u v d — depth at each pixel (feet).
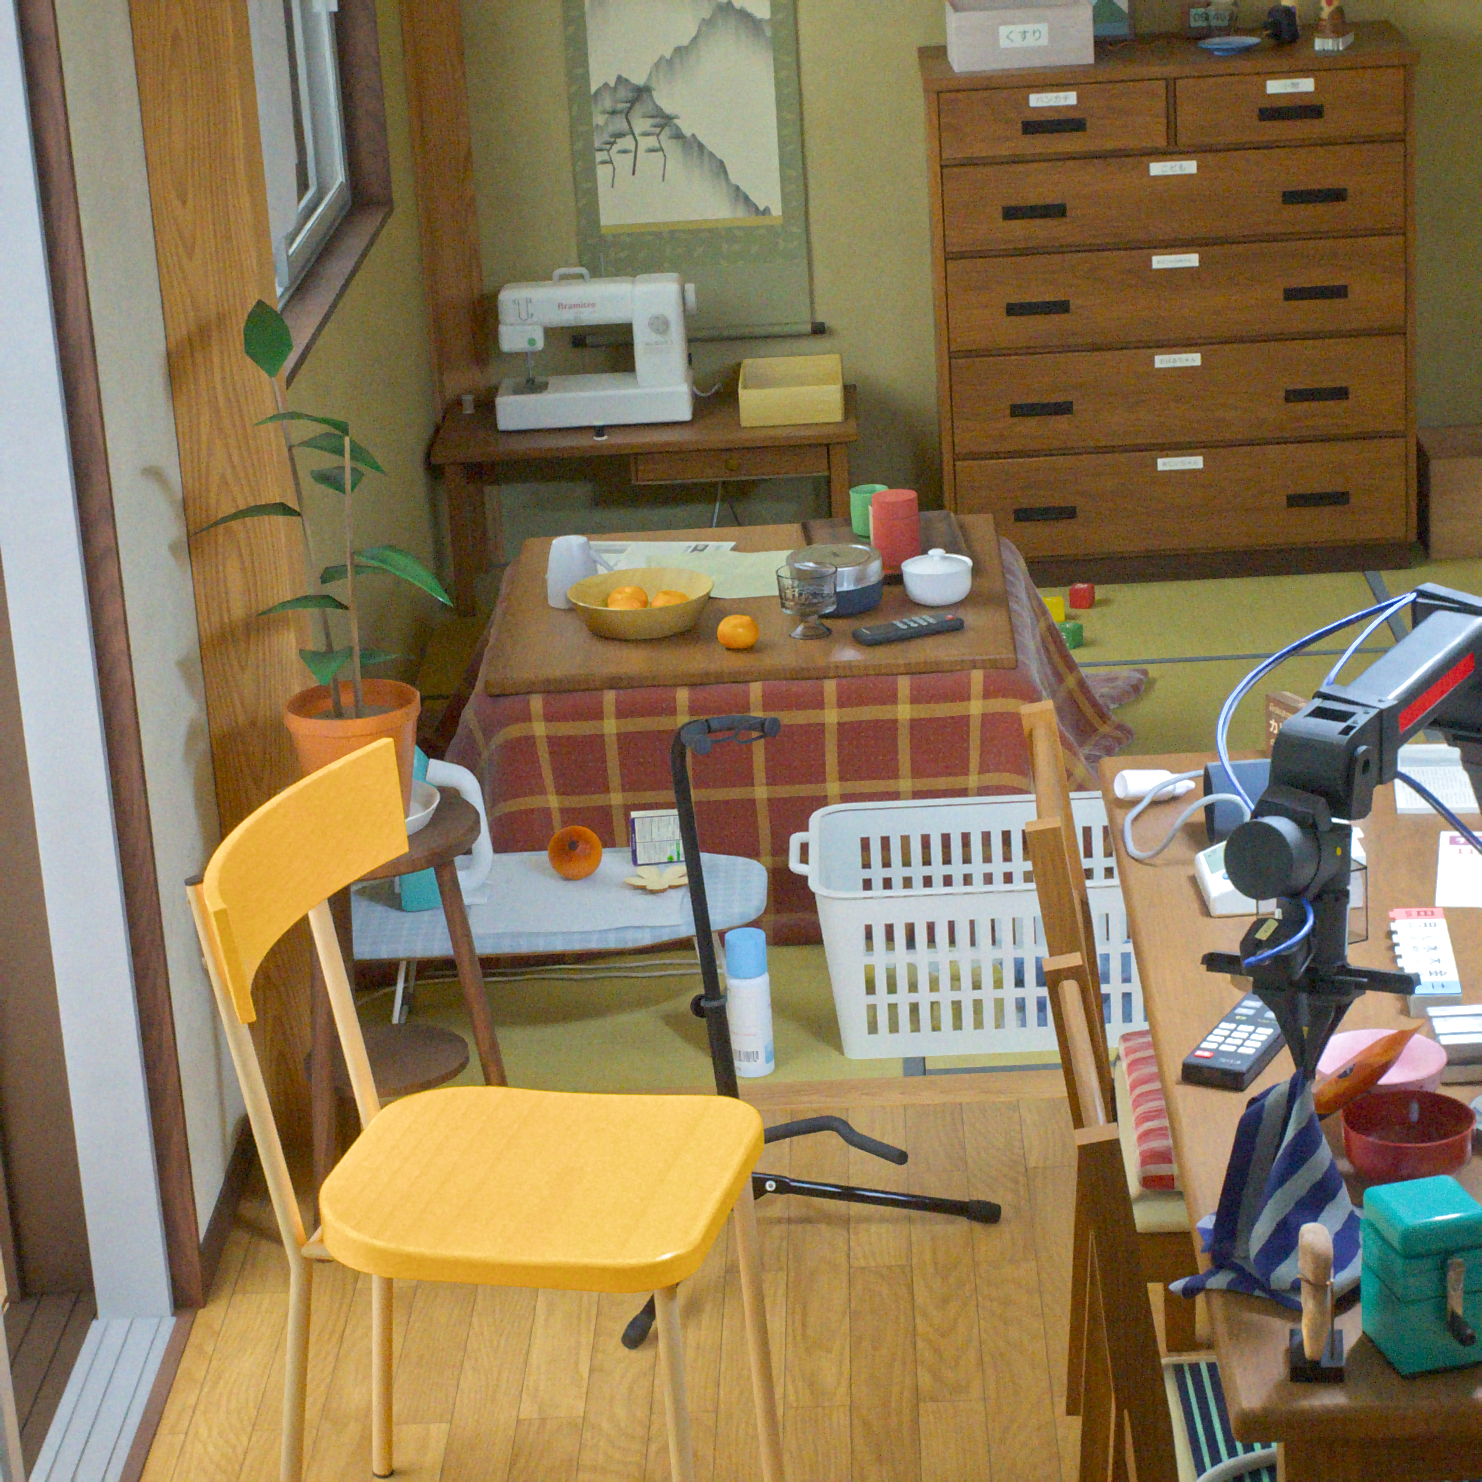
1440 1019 10.941
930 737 18.404
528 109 24.309
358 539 20.720
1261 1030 11.091
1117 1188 9.641
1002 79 22.783
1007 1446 13.614
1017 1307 14.634
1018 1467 13.467
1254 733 20.981
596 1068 17.099
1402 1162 9.957
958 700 18.346
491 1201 12.319
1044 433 23.493
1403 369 23.305
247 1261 15.433
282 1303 15.053
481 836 17.232
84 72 14.033
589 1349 14.520
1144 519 23.654
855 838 17.797
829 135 24.313
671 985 17.988
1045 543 23.720
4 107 13.443
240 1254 15.499
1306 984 9.602
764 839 18.541
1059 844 11.827
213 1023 15.683
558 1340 14.607
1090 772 18.567
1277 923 9.452
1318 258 23.097
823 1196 15.288
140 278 14.911
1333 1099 10.176
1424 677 9.753
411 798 15.458
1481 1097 10.582
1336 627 10.180
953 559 19.206
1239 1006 11.284
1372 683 9.741
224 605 15.718
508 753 18.435
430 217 24.511
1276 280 23.147
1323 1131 10.577
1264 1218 9.646
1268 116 22.735
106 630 14.148
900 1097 16.571
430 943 16.850
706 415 24.159
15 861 14.631
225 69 15.002
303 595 16.064
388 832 13.037
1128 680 21.763
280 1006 16.293
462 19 24.135
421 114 24.298
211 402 15.440
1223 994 11.558
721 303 24.653
